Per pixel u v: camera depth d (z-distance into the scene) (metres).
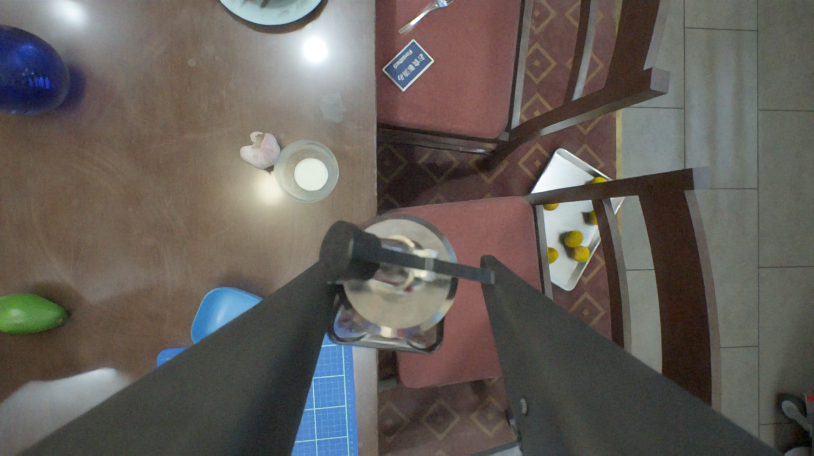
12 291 0.595
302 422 0.634
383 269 0.082
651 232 0.678
